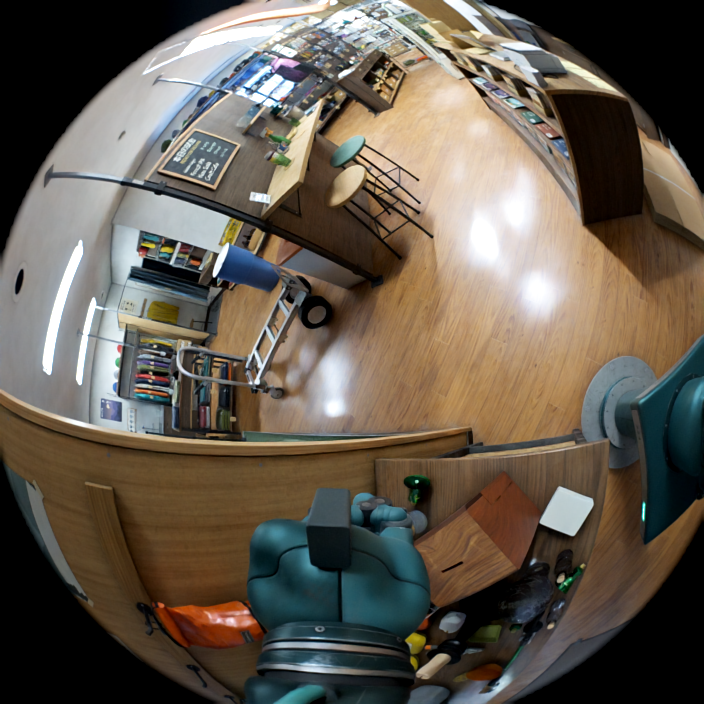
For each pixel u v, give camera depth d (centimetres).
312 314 199.4
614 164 40.1
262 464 45.7
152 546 23.6
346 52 158.8
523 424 105.0
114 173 107.4
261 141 118.7
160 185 71.2
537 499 38.8
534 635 20.8
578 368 90.2
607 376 75.9
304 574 7.2
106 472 22.2
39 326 61.7
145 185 65.1
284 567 7.9
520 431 105.3
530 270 111.2
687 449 9.1
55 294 83.9
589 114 24.2
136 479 26.5
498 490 37.2
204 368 292.8
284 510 46.1
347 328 193.5
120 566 14.8
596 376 80.0
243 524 38.8
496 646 25.8
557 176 88.9
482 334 126.7
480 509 29.9
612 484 64.6
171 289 356.0
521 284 114.4
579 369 89.7
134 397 339.9
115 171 106.7
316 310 199.0
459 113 147.3
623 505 55.3
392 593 7.8
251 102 112.1
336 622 5.7
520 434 105.0
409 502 58.5
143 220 221.3
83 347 209.9
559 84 20.3
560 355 97.4
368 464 66.5
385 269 178.1
